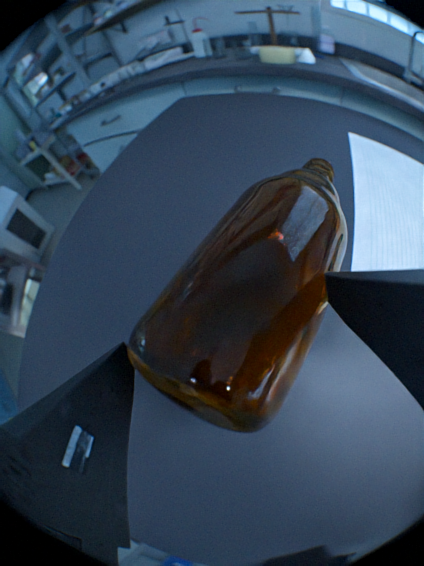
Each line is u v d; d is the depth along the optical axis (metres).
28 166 1.528
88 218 0.251
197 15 0.322
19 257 0.793
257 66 0.279
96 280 0.206
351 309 0.056
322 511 0.074
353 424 0.113
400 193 0.176
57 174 1.656
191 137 0.273
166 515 0.094
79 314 0.196
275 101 0.290
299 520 0.074
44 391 0.168
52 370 0.177
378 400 0.115
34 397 0.166
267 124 0.256
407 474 0.061
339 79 0.232
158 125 0.319
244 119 0.272
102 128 0.625
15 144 1.131
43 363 0.183
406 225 0.161
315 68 0.249
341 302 0.060
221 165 0.232
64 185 1.891
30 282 1.396
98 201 0.260
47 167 1.852
